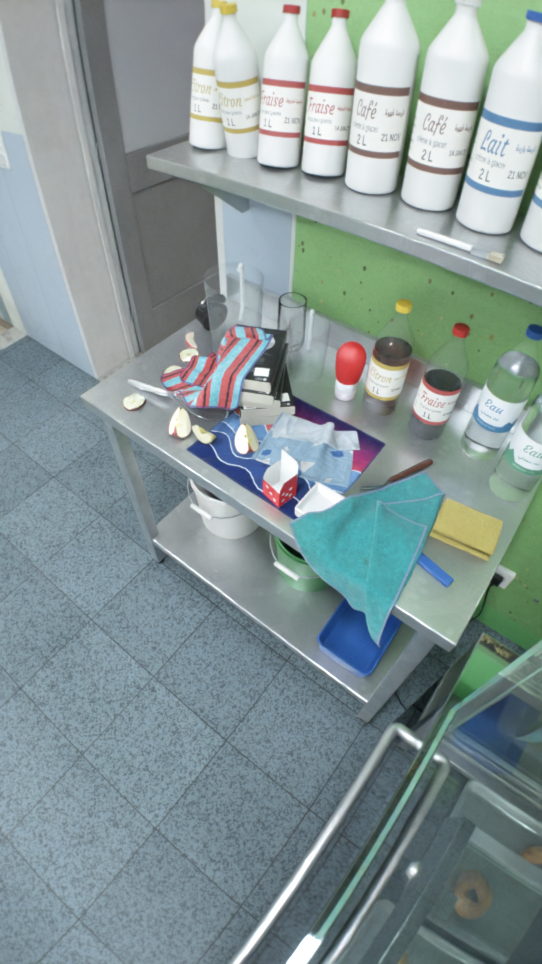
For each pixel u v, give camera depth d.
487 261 0.743
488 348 1.101
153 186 2.176
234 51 0.829
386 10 0.673
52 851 1.306
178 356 1.330
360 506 1.018
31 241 2.096
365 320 1.270
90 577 1.871
